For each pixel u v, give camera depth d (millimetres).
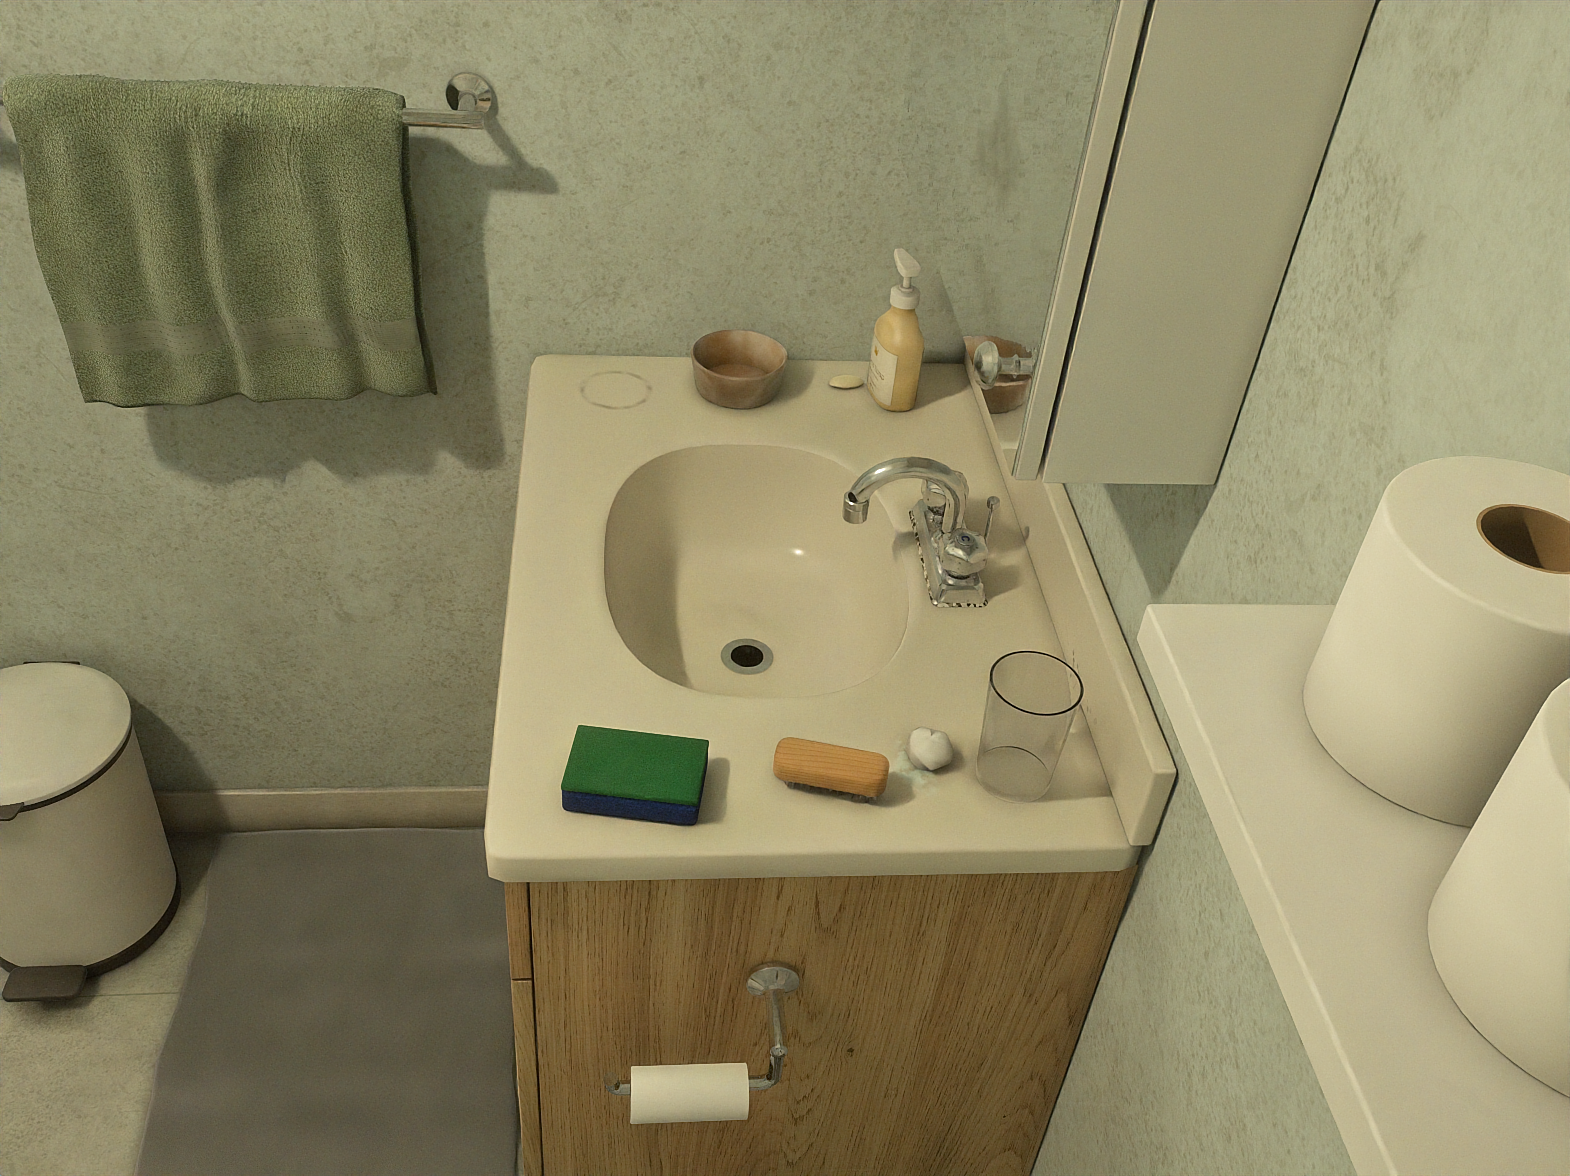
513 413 1760
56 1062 1870
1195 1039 1098
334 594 1916
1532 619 495
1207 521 1078
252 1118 1822
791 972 1252
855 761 1183
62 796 1767
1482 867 476
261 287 1534
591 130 1544
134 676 1977
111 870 1887
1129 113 873
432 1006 1965
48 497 1782
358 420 1748
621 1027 1296
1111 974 1284
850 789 1176
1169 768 1126
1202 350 985
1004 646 1360
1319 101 879
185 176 1455
